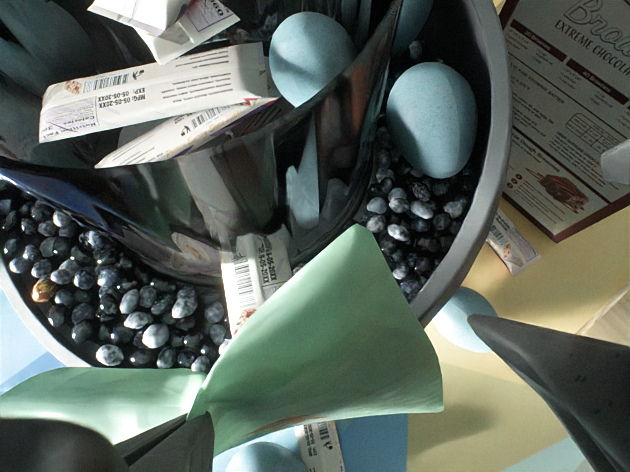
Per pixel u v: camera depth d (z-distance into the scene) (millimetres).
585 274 438
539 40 308
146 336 237
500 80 206
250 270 220
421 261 252
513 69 344
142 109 221
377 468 375
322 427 375
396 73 310
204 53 231
